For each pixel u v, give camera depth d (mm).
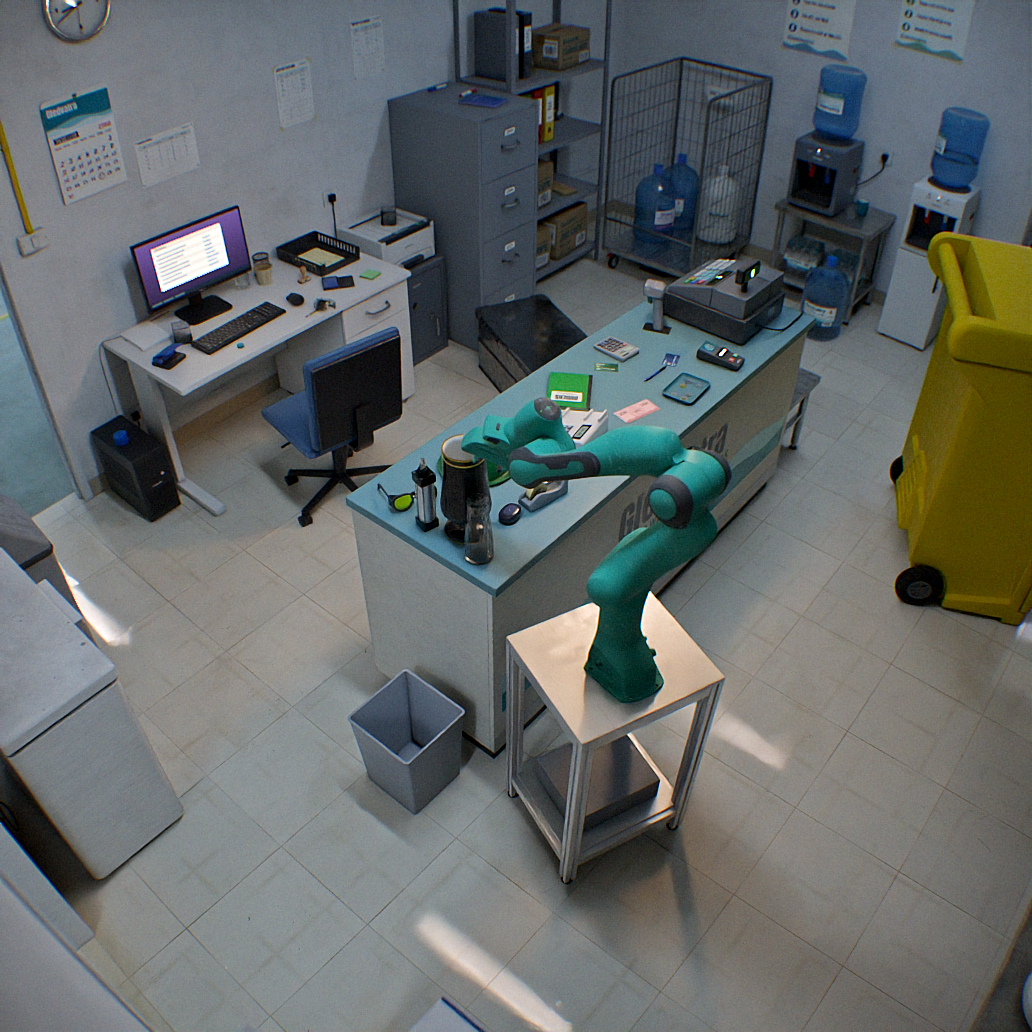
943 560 3416
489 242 4575
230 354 3667
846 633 3479
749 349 3322
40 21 2886
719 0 4976
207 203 3880
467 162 4263
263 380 4666
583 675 2349
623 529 2988
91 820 2549
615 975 2533
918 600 3541
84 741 2391
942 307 4963
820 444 4372
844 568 3742
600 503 2701
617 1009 2457
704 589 3667
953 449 3077
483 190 4344
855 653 3404
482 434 2251
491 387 4745
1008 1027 1956
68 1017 508
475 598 2553
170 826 2902
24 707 2251
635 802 2764
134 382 3878
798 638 3467
